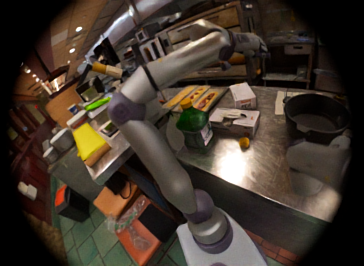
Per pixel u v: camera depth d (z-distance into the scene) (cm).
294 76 206.6
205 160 65.1
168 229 87.7
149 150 32.0
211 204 40.5
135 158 88.1
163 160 33.5
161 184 35.8
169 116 69.0
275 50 238.4
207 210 38.8
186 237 50.8
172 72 28.6
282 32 202.8
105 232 146.7
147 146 31.7
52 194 226.9
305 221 37.3
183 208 37.5
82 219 165.9
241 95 80.5
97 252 128.2
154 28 296.7
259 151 57.3
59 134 151.8
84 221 168.8
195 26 31.0
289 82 240.4
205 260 42.0
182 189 35.5
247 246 40.6
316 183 23.6
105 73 129.4
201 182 79.7
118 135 68.0
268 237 74.5
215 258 41.4
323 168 15.6
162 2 184.3
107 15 245.9
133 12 222.5
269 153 54.5
